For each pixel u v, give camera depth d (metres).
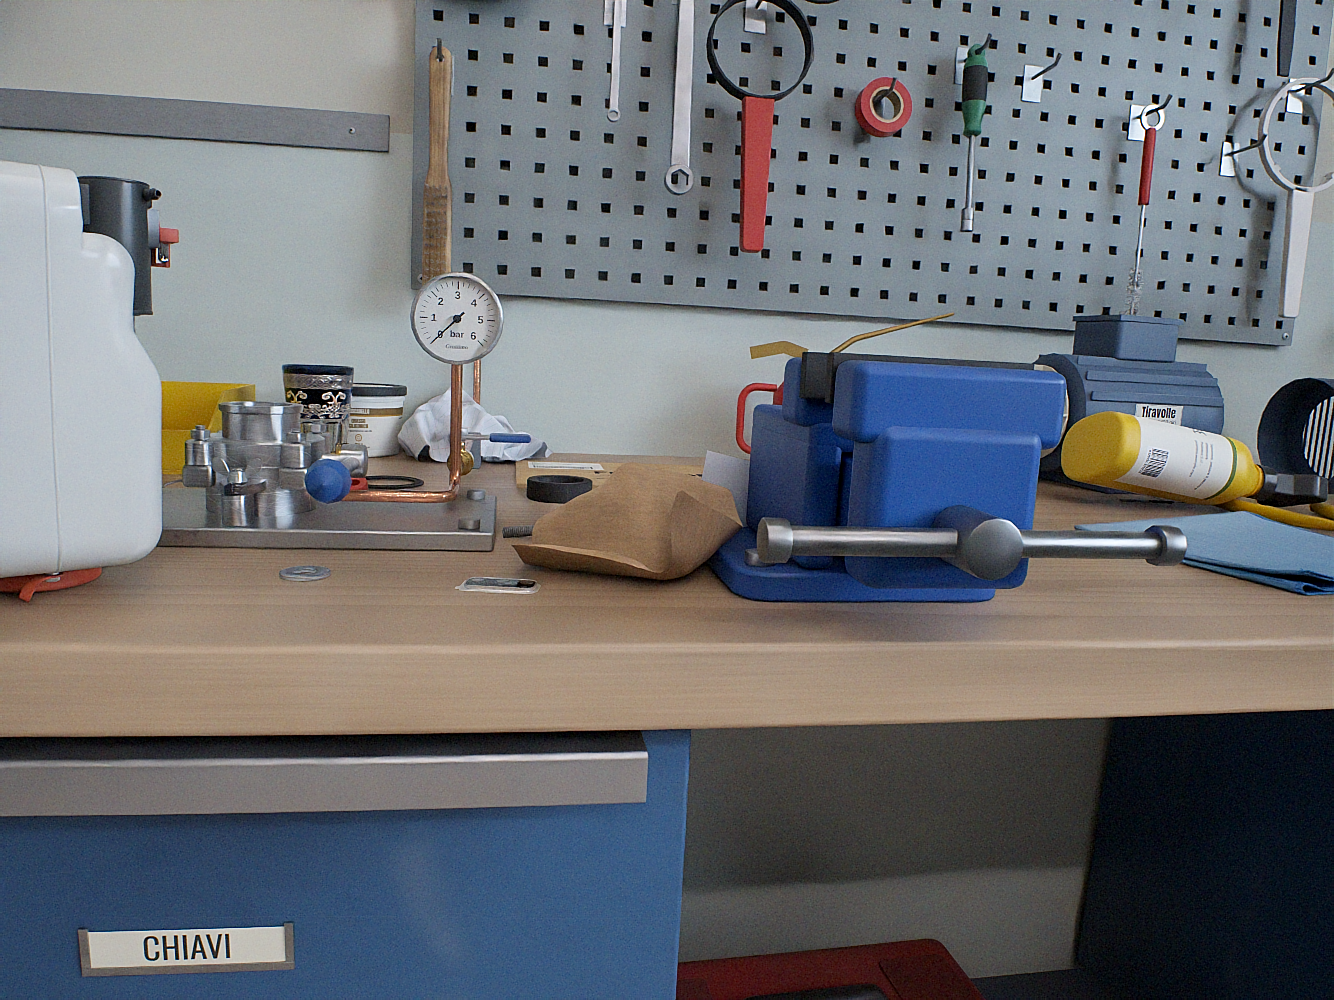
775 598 0.467
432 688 0.378
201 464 0.542
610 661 0.389
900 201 1.087
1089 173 1.121
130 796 0.364
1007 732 1.251
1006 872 1.290
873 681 0.411
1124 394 0.956
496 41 0.983
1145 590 0.535
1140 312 1.163
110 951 0.398
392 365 1.038
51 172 0.366
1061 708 0.430
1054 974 1.274
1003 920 1.303
